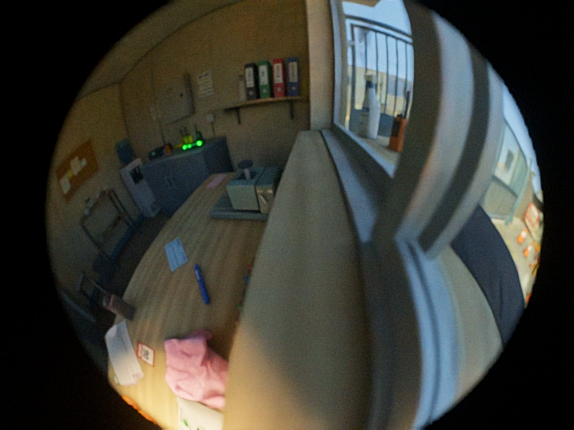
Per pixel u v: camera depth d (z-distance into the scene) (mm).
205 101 1048
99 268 672
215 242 468
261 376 55
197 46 581
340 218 159
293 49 723
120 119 855
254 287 105
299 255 126
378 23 362
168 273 364
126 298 252
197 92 967
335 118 497
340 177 220
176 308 284
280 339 76
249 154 1458
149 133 1204
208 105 1082
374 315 78
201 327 259
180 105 966
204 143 1138
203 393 105
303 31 578
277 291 102
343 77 395
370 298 90
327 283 106
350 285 103
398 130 335
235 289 347
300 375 57
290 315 89
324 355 66
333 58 343
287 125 1231
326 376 55
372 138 486
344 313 87
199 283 336
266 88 799
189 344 196
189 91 923
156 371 118
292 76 731
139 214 1668
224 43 627
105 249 929
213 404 96
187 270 380
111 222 1084
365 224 141
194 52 627
